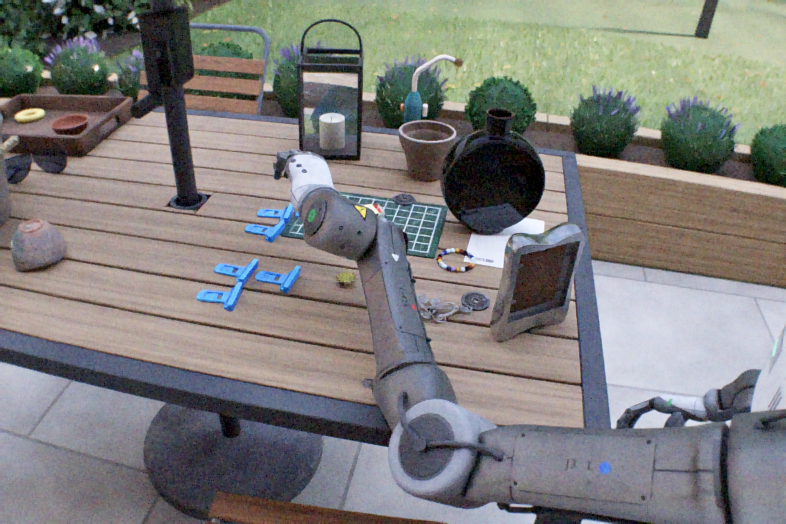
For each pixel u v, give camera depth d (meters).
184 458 1.433
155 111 1.489
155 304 0.864
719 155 2.165
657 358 1.914
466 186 1.001
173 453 1.444
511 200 1.022
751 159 2.280
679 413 1.048
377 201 1.144
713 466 0.421
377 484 1.481
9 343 0.771
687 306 2.153
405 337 0.698
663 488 0.447
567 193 1.222
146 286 0.897
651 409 1.132
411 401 0.635
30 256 0.893
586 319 0.891
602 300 2.157
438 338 0.841
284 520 0.896
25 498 1.345
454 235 1.064
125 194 1.127
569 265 0.830
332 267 0.965
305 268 0.958
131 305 0.858
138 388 0.747
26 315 0.822
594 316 0.898
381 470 1.517
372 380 0.767
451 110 2.541
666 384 1.816
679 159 2.247
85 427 1.549
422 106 1.299
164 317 0.849
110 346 0.785
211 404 0.736
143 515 1.351
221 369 0.766
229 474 1.406
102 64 2.553
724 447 0.431
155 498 1.395
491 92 2.259
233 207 1.104
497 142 0.960
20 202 1.087
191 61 0.977
